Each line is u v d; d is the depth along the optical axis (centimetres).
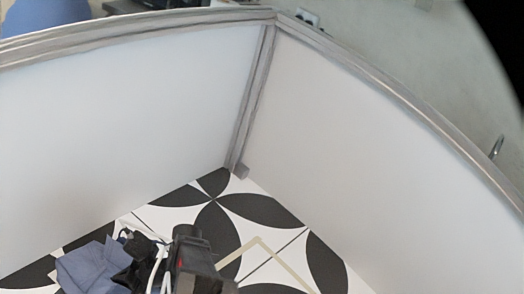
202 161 125.8
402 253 94.3
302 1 156.8
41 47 62.7
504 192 56.4
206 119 111.4
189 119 106.9
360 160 94.3
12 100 72.1
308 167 111.0
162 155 111.3
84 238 114.8
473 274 74.5
